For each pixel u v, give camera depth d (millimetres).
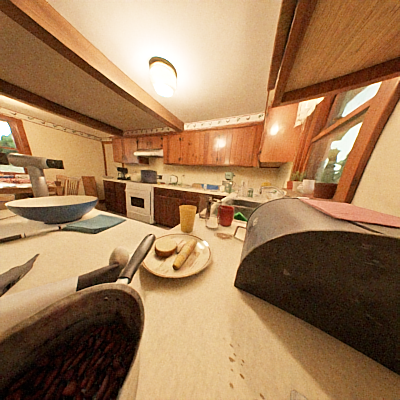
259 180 2250
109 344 181
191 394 161
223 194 1918
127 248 403
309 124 1113
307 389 176
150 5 840
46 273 310
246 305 253
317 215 287
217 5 811
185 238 463
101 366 166
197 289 276
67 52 1039
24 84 1840
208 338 202
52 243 421
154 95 1607
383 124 434
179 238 461
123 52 1123
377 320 203
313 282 224
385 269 190
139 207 2731
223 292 274
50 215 503
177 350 189
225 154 2127
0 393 162
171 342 196
